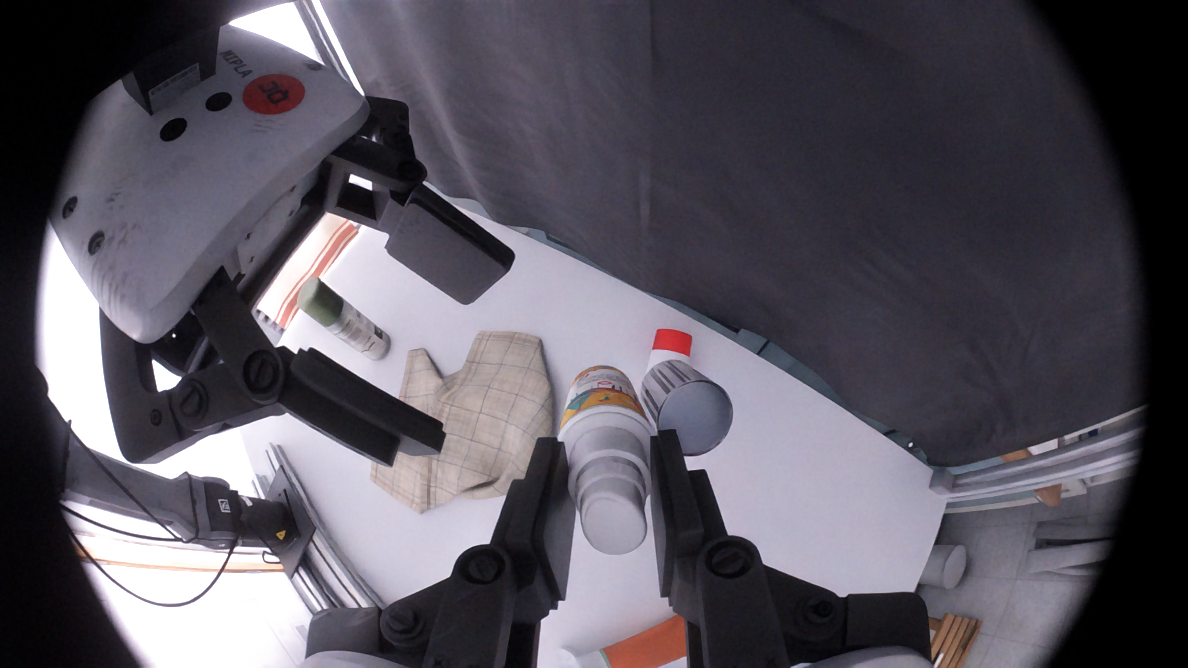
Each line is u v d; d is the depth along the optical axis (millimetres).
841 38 87
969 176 85
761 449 324
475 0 170
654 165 246
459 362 402
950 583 435
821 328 291
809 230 218
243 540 194
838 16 77
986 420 167
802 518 283
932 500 246
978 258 109
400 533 314
